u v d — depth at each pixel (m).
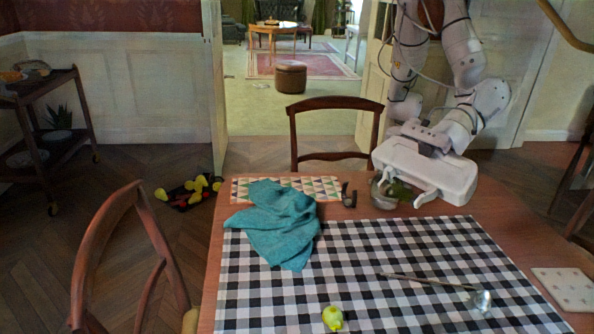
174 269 1.009
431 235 1.003
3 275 1.741
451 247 0.960
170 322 1.560
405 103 1.048
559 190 2.337
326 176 1.276
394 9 2.880
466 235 1.009
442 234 1.009
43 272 1.776
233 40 7.746
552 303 0.796
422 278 0.853
